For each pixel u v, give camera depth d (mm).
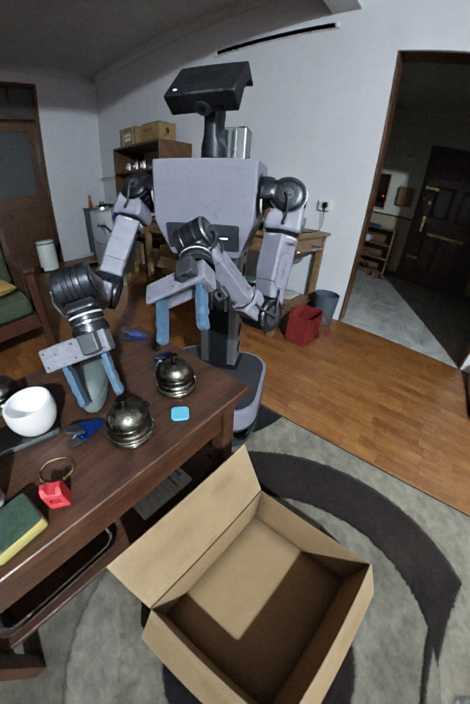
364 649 546
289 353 1828
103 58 2104
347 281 2147
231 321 1050
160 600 503
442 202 3194
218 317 1051
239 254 716
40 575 353
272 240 652
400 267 4047
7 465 400
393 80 1206
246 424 1040
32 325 1443
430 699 418
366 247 4243
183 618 605
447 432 1284
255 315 679
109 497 389
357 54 1226
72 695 405
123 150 2488
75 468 421
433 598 644
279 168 2003
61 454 439
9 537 281
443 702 406
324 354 1854
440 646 526
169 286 443
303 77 1497
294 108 1666
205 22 1561
